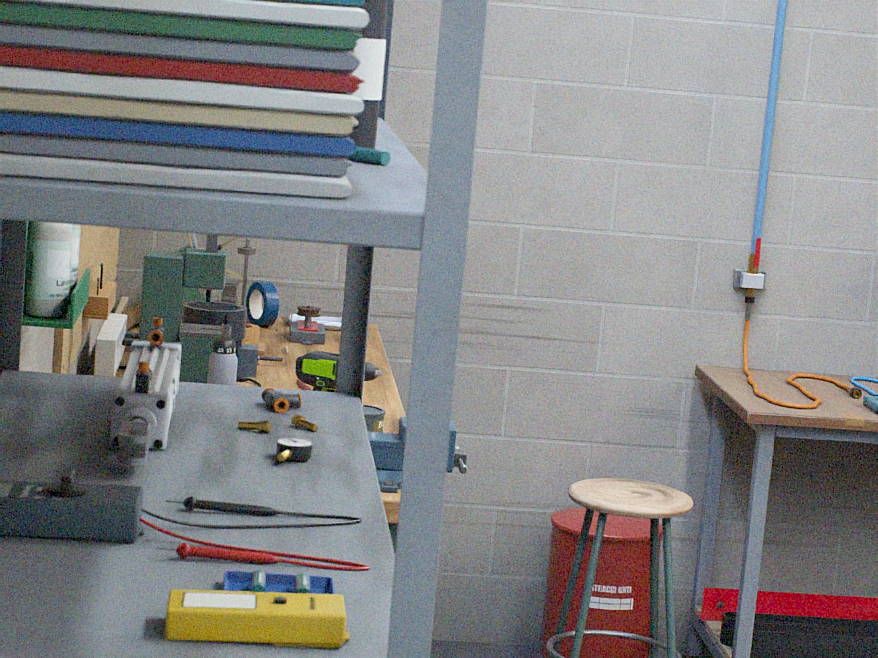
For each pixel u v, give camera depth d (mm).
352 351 2861
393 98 5683
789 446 5937
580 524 5613
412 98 5687
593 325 5832
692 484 5932
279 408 2699
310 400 2794
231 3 1635
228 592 1798
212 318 4343
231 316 4357
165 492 2235
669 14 5706
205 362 4113
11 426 2485
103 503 2020
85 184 1628
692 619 5886
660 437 5901
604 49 5708
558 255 5791
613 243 5798
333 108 1661
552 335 5827
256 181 1662
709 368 5806
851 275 5869
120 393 2412
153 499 2201
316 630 1750
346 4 1658
